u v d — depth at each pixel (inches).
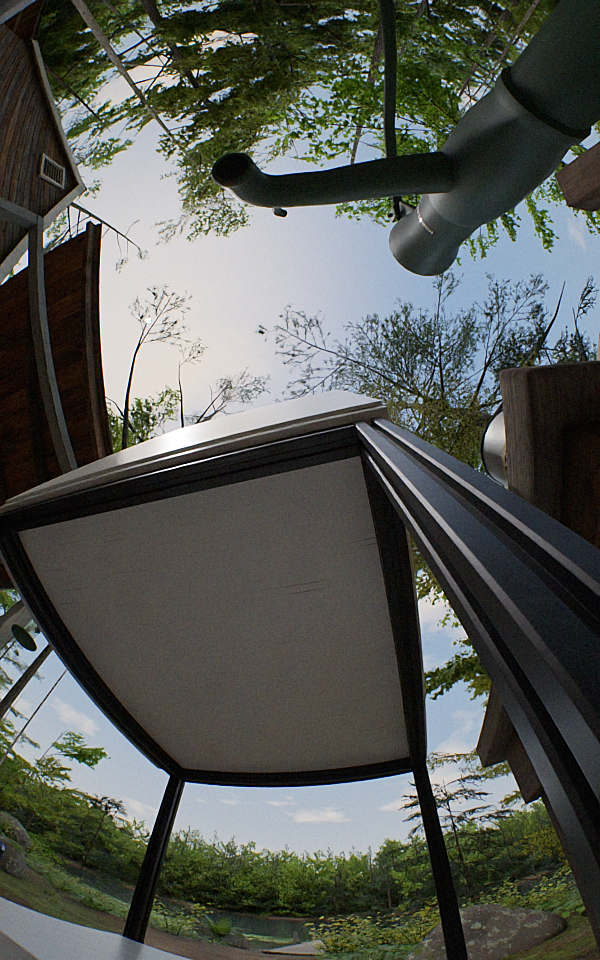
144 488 15.35
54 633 18.02
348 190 11.88
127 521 16.96
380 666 19.48
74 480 17.60
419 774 21.02
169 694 20.77
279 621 18.47
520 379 7.32
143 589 18.11
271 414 25.60
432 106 143.69
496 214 12.00
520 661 2.19
